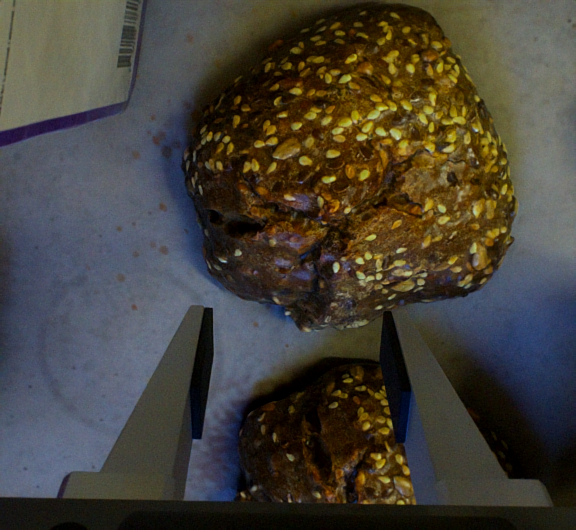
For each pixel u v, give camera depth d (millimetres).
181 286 303
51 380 316
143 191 294
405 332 175
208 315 181
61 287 306
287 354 309
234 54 280
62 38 190
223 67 281
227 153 257
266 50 279
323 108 246
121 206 296
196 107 285
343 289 270
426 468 140
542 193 288
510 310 300
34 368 315
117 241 300
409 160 250
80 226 299
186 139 289
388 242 259
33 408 319
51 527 102
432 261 266
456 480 127
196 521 86
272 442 297
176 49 280
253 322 306
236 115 257
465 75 261
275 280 275
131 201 295
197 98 285
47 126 195
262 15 276
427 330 303
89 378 315
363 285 268
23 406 319
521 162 285
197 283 303
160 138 289
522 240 293
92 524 103
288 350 308
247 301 304
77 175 294
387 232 256
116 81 254
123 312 307
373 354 307
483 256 268
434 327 303
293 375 311
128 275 303
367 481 277
